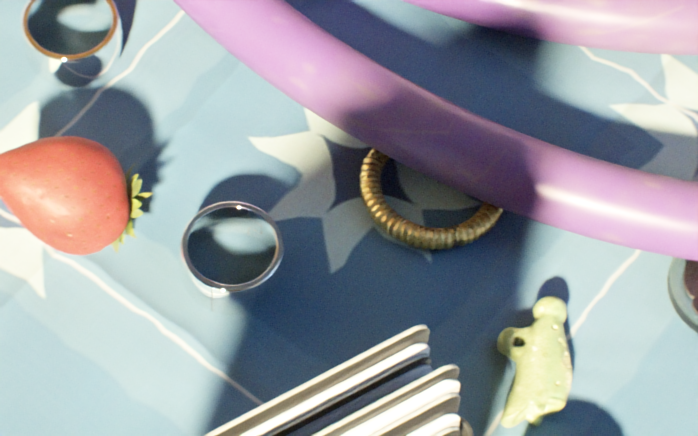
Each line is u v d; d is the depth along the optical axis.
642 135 0.428
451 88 0.432
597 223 0.399
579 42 0.431
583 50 0.439
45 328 0.398
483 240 0.414
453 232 0.409
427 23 0.441
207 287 0.393
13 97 0.425
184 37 0.435
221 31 0.421
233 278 0.406
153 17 0.438
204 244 0.410
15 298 0.401
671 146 0.428
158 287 0.404
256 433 0.271
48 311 0.400
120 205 0.393
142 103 0.426
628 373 0.400
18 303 0.401
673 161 0.426
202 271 0.407
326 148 0.423
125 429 0.388
